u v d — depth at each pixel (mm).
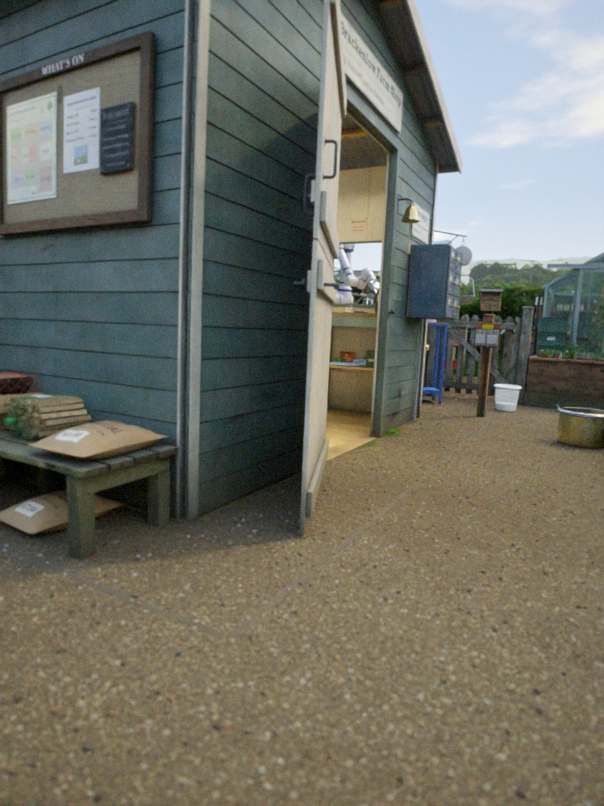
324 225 1827
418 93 3695
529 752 938
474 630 1340
